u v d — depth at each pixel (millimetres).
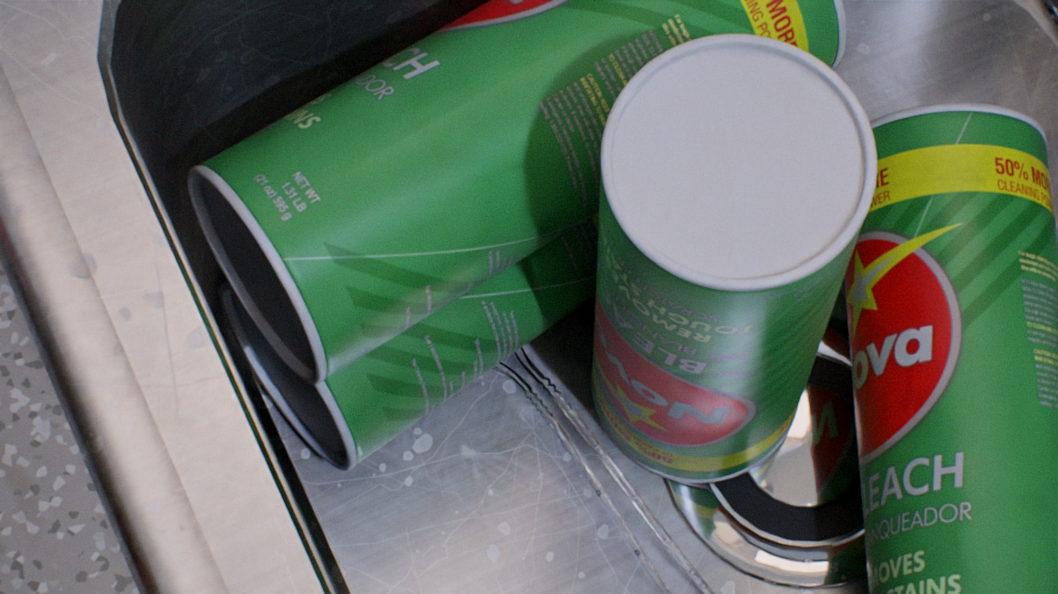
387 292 566
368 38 643
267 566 486
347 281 559
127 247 511
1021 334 637
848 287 672
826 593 671
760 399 604
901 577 622
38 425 496
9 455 493
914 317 642
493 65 577
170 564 483
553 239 603
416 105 570
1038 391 632
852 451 685
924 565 617
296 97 653
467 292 628
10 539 486
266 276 580
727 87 532
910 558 621
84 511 490
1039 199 661
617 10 587
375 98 573
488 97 573
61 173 517
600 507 676
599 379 655
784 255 518
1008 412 626
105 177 517
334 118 571
